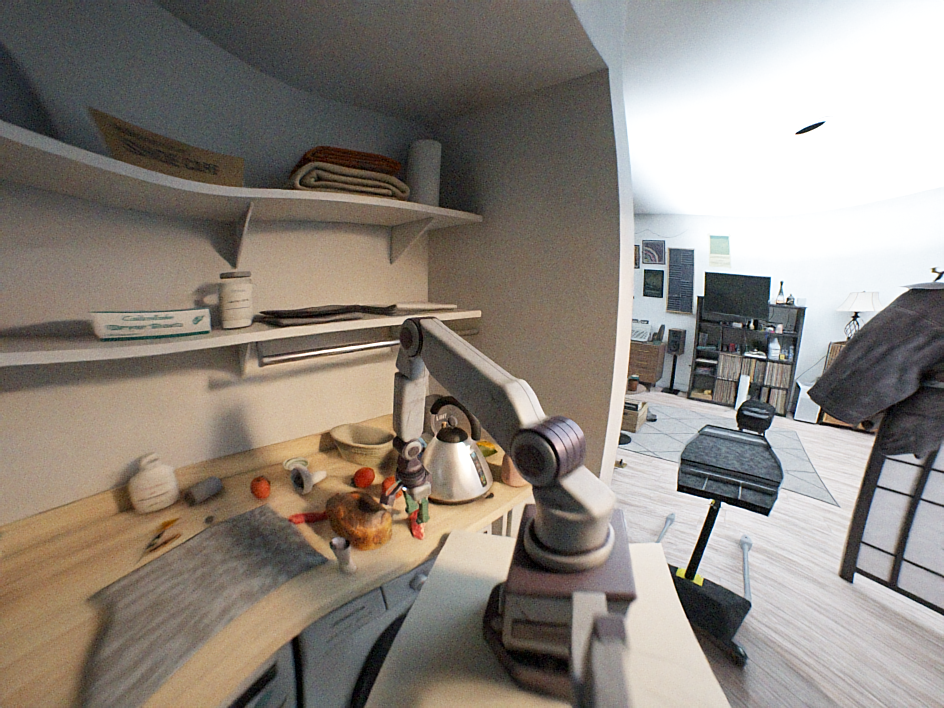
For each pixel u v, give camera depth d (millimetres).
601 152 861
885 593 1418
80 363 625
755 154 2083
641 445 3150
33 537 630
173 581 516
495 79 895
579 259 971
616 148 829
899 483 1294
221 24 669
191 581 514
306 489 836
